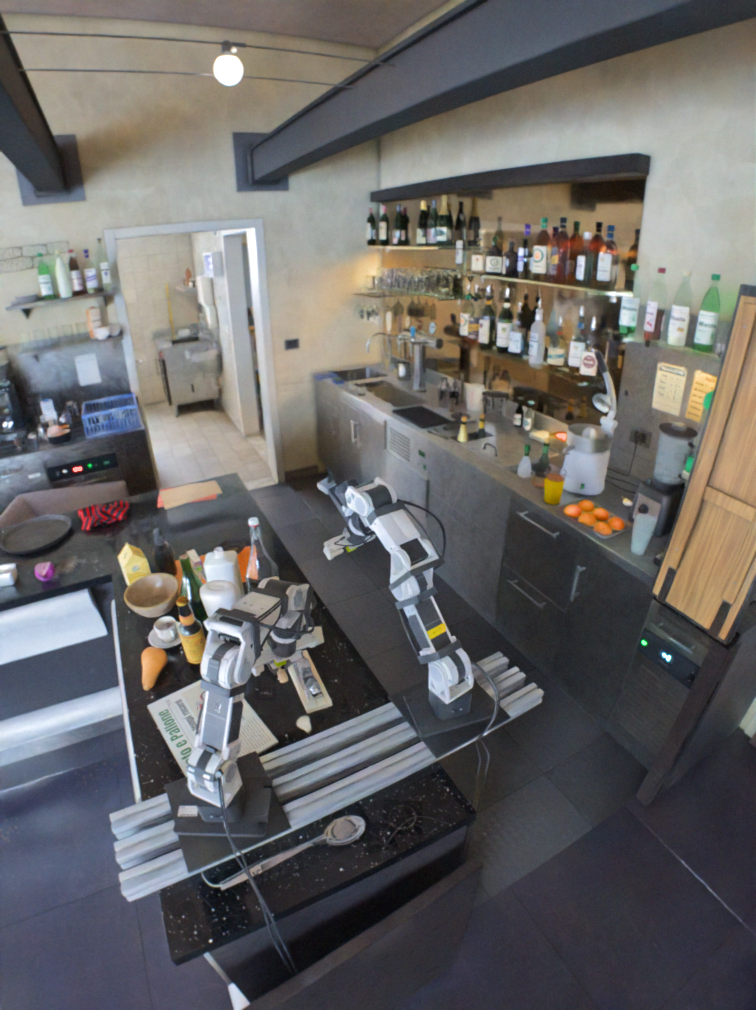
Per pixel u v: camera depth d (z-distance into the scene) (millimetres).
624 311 2007
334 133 2065
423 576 1083
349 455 3894
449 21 1275
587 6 908
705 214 1704
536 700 1189
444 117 2829
